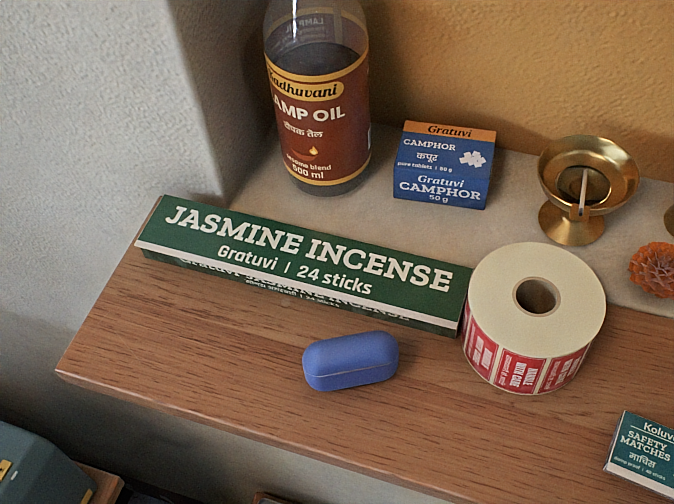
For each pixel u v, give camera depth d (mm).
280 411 465
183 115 482
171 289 521
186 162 525
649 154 537
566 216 524
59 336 937
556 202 485
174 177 547
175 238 519
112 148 542
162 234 521
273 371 481
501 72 520
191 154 515
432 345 486
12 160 605
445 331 482
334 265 499
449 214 546
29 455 736
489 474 436
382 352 438
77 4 429
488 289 444
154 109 487
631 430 431
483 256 524
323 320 501
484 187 525
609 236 528
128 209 609
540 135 556
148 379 482
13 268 799
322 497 1167
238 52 508
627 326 486
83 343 500
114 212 621
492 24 490
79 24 443
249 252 509
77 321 870
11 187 645
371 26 524
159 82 463
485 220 542
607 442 443
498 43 501
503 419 454
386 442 450
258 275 498
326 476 1062
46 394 1202
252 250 509
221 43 479
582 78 502
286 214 554
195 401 472
